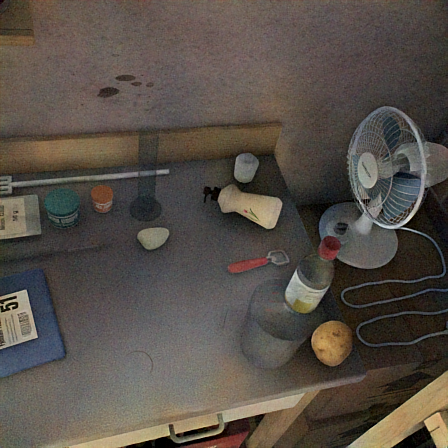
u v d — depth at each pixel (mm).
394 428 1081
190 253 1064
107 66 984
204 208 1145
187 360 922
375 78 1190
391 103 1274
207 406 878
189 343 942
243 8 958
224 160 1248
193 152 1205
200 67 1040
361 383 1192
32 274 967
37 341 890
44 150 1088
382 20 1063
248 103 1151
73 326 929
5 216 1029
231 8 952
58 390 858
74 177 1128
